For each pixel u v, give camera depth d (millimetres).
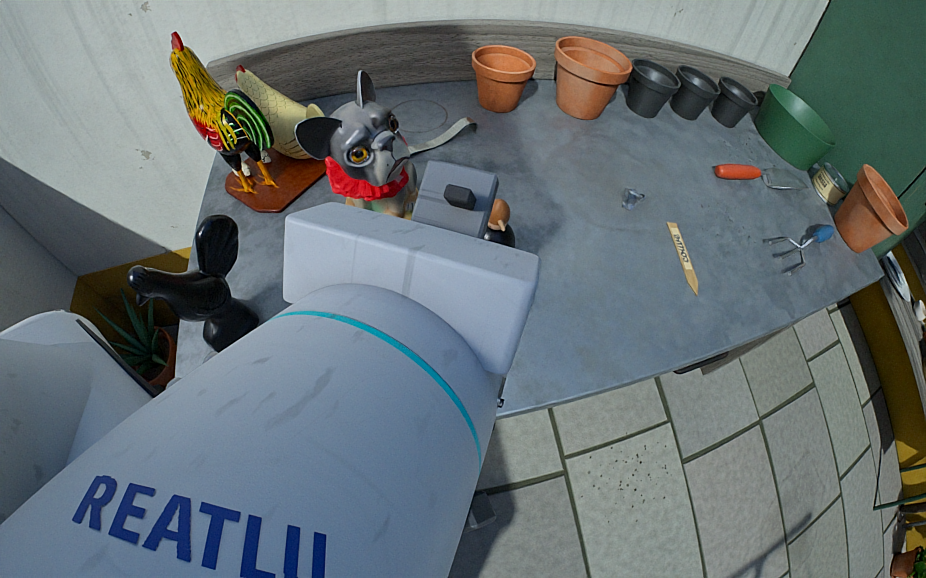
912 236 843
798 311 420
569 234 463
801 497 908
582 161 532
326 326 101
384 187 376
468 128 557
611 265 443
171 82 493
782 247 479
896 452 897
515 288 116
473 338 126
